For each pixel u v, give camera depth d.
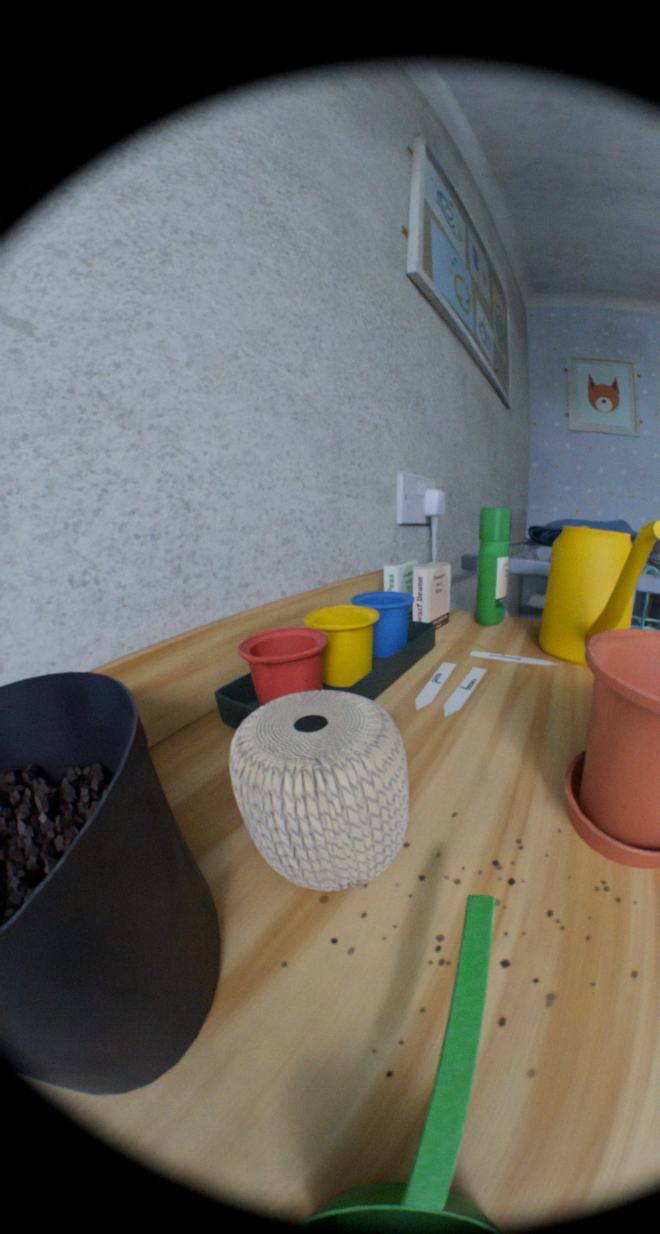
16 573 0.110
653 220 0.497
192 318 0.159
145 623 0.209
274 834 0.106
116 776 0.060
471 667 0.361
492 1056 0.061
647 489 1.631
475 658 0.383
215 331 0.184
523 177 0.471
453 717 0.271
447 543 0.778
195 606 0.250
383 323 0.385
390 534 0.535
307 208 0.177
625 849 0.129
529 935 0.108
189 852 0.104
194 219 0.097
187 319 0.156
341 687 0.309
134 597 0.197
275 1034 0.064
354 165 0.173
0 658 0.105
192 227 0.102
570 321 1.413
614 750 0.135
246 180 0.098
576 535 0.340
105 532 0.165
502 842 0.157
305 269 0.229
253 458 0.271
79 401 0.114
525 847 0.153
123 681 0.184
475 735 0.248
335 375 0.336
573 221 0.680
